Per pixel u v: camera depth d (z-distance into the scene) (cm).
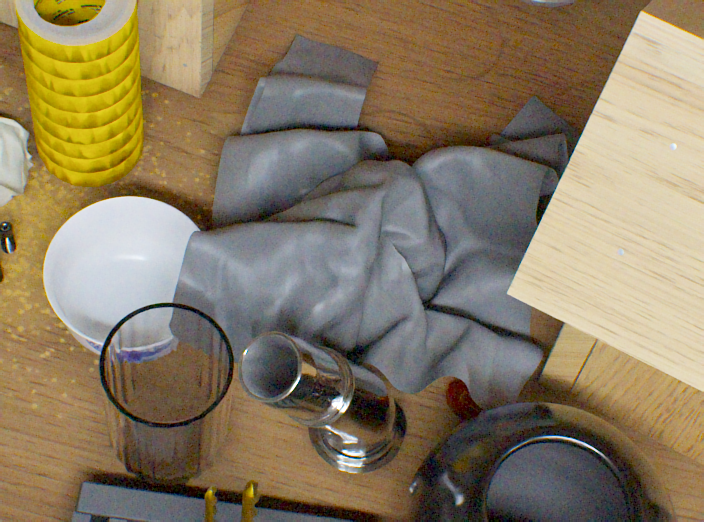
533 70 104.4
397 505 91.1
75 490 90.0
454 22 105.6
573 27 106.1
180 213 92.2
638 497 81.4
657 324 79.6
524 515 90.5
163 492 90.3
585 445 82.4
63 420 91.7
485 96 103.3
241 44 103.6
